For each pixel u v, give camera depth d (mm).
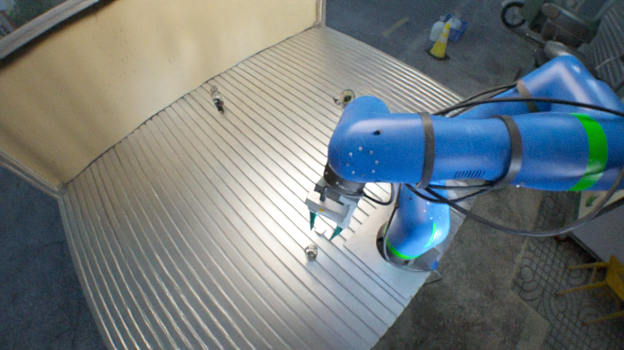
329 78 1151
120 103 879
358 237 737
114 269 675
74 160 837
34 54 516
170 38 877
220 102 991
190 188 842
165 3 762
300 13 1306
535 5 2828
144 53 833
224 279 679
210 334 601
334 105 1052
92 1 542
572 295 1254
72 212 781
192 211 808
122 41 736
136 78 878
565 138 235
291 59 1244
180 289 657
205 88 1136
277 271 695
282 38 1347
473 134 287
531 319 1212
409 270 656
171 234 750
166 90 1023
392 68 1208
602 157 217
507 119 278
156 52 873
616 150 209
